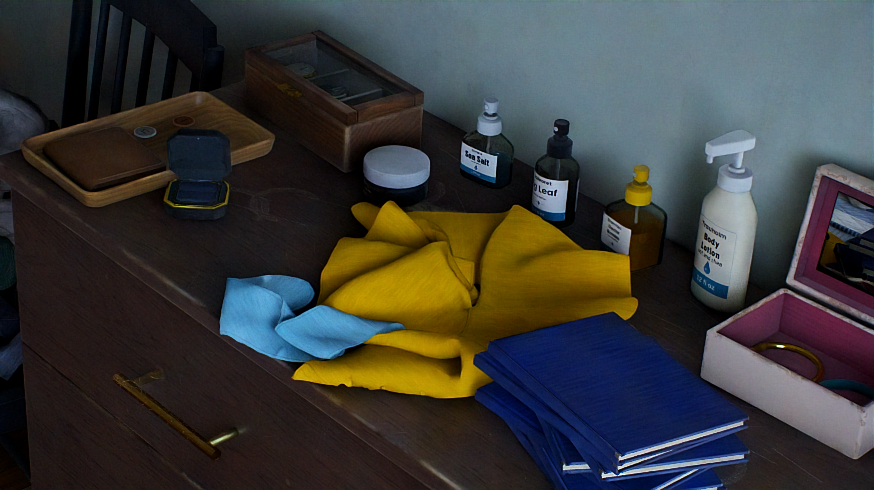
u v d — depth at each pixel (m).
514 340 1.562
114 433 1.978
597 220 1.921
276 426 1.720
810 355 1.691
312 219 1.889
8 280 2.320
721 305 1.765
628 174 1.942
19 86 2.915
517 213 1.875
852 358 1.683
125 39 2.488
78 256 1.916
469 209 1.926
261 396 1.724
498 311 1.696
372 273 1.716
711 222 1.741
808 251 1.716
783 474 1.551
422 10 2.113
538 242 1.841
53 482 2.135
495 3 2.016
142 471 1.956
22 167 1.954
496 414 1.604
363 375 1.613
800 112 1.742
